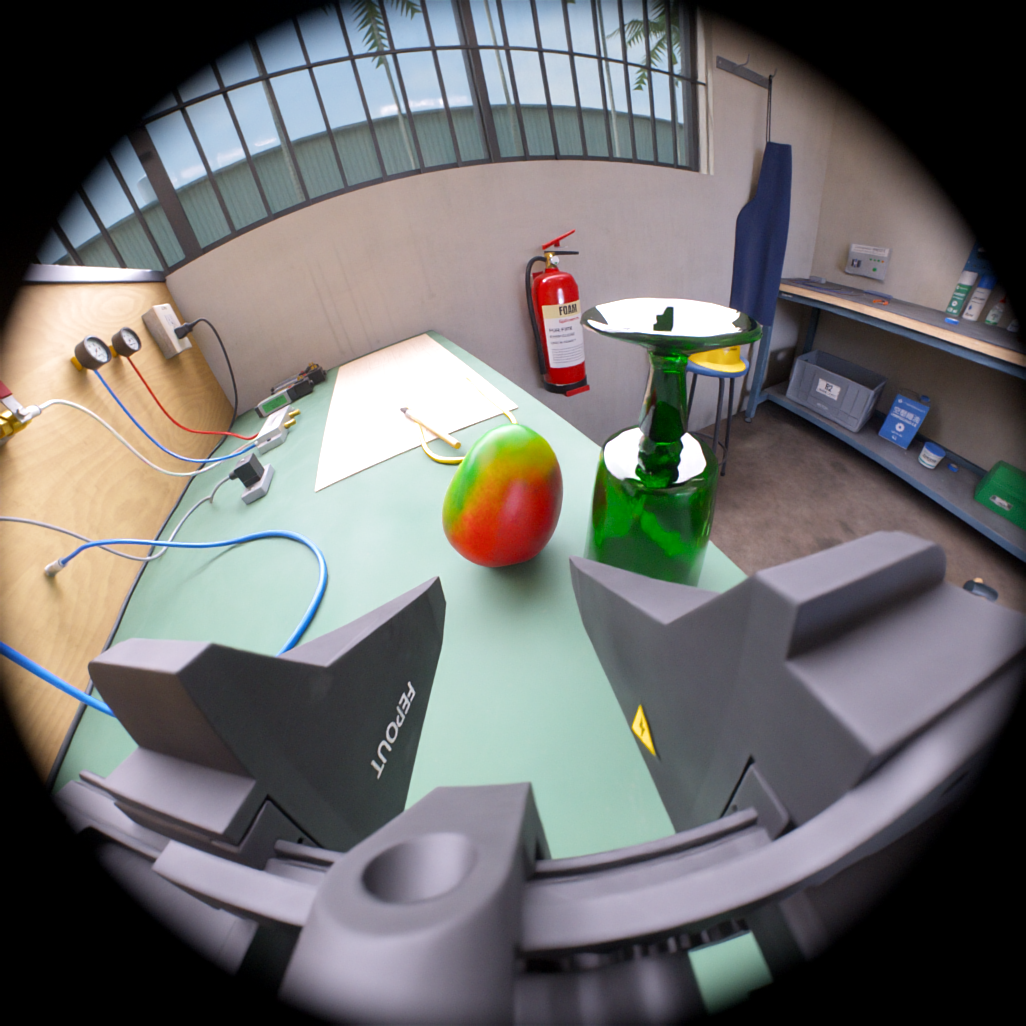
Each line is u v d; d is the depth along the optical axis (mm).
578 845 99
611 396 1318
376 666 58
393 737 58
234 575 263
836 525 1056
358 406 500
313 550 259
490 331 969
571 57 477
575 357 958
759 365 1426
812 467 1321
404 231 685
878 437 1136
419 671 74
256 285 606
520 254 840
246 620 220
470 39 399
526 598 199
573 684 156
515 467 170
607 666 73
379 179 612
